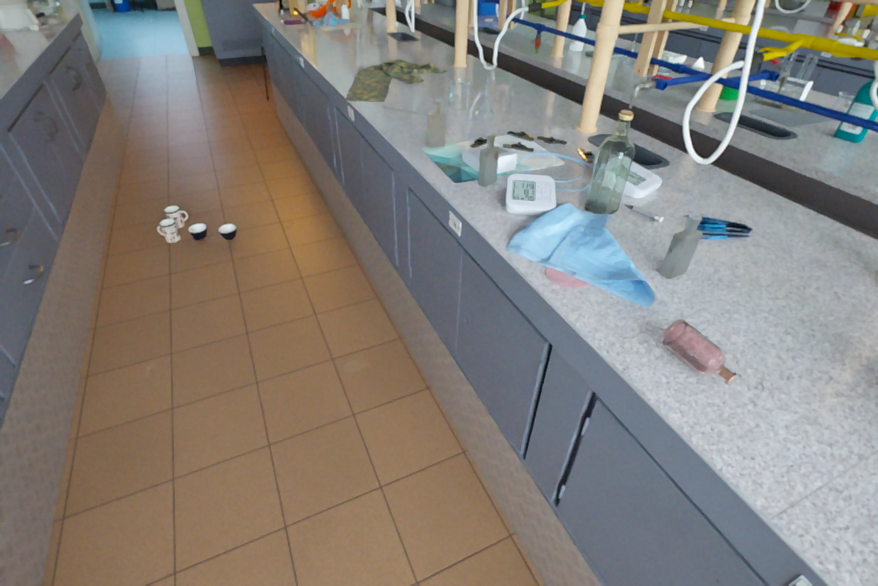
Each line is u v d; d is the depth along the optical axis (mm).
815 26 3275
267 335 2000
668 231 1046
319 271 2369
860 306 848
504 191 1189
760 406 668
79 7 5430
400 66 2130
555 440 1002
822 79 2850
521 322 1009
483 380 1293
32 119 2028
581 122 1533
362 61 2255
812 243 1016
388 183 1643
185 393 1750
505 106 1738
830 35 3007
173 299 2178
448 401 1643
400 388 1785
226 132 3876
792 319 817
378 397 1750
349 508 1418
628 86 1980
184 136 3791
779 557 535
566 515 1043
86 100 2963
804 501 558
